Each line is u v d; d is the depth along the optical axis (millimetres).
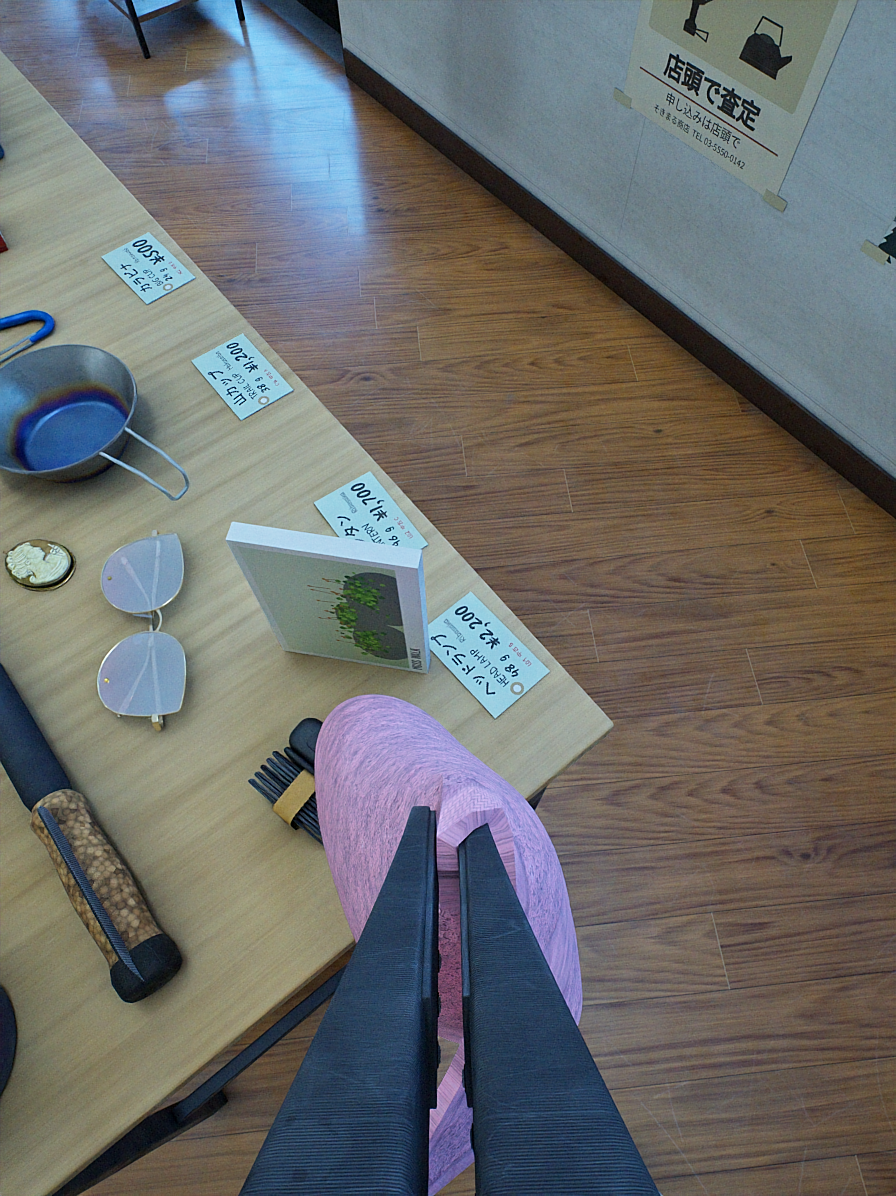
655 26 1237
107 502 571
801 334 1350
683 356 1587
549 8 1388
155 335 647
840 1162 972
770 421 1509
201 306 662
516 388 1550
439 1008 124
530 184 1703
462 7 1562
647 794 1181
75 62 2077
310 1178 80
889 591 1338
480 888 125
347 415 1521
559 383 1556
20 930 439
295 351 1599
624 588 1343
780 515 1410
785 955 1079
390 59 1856
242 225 1777
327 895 446
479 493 1435
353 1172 80
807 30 1056
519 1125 85
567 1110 86
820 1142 981
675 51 1234
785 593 1337
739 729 1227
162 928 439
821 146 1133
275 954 432
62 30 2148
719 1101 1002
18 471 531
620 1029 1039
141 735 490
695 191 1358
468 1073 110
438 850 138
